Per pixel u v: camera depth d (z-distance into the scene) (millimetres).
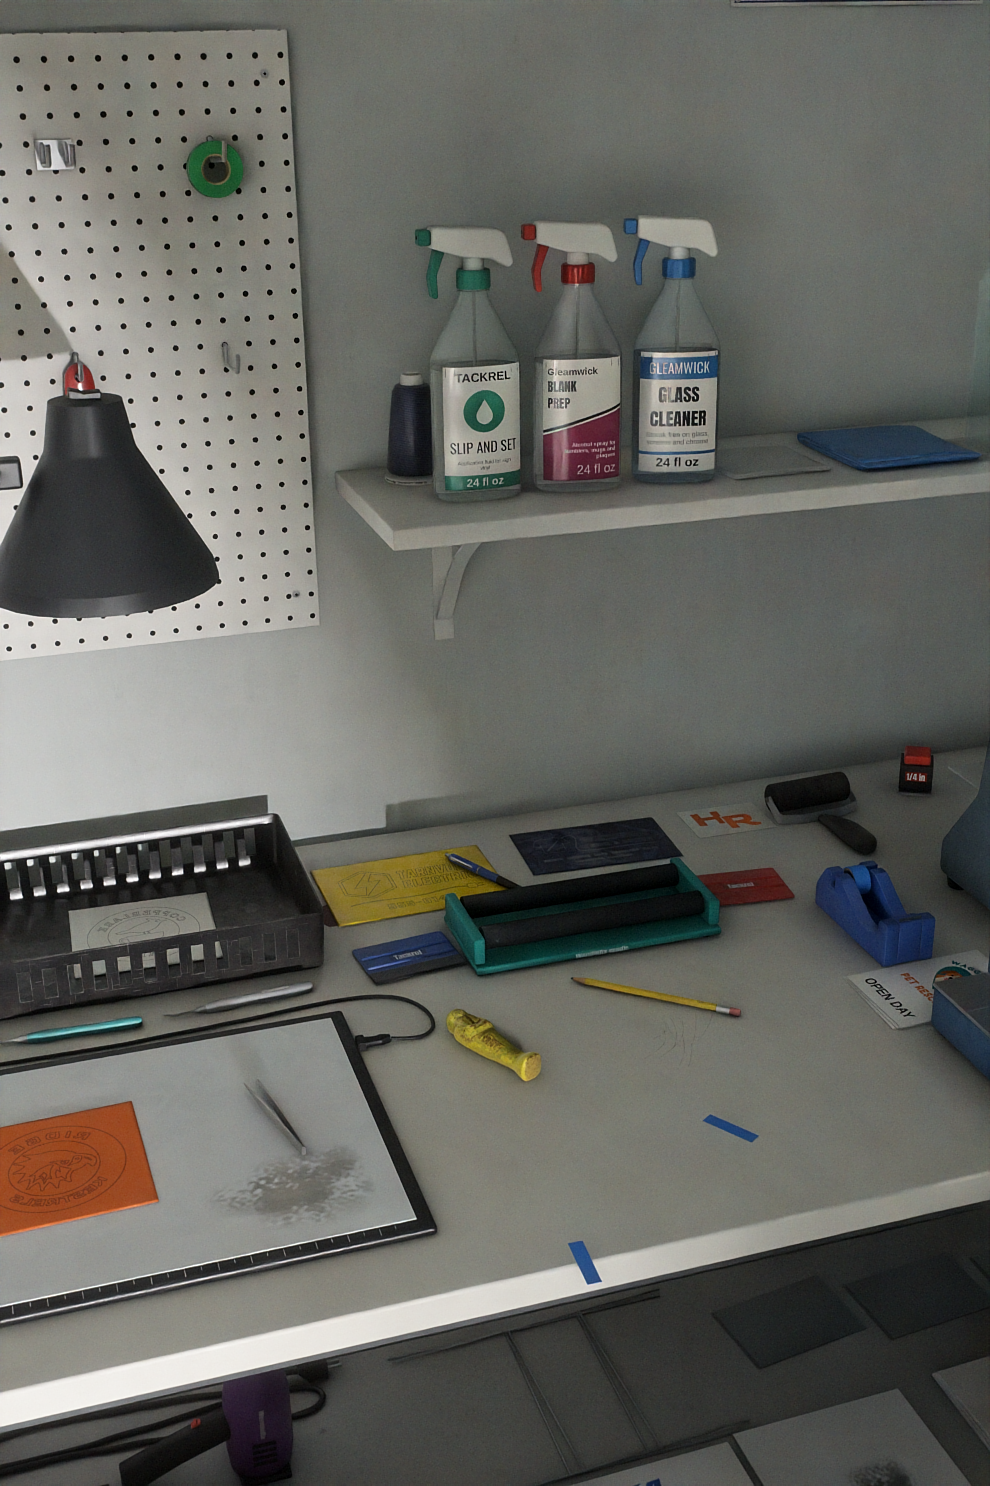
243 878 1926
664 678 2101
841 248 1966
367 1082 1538
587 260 1706
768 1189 1402
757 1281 2330
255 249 1748
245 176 1719
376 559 1932
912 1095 1523
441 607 1957
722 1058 1582
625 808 2094
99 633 1844
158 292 1735
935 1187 1406
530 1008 1668
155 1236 1343
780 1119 1492
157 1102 1512
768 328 1975
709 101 1857
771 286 1957
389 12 1725
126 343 1743
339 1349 1328
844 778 2078
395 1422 2102
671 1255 1345
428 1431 2088
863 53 1890
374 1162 1427
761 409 2009
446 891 1895
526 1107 1514
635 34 1807
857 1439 2062
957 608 2194
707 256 1921
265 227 1743
